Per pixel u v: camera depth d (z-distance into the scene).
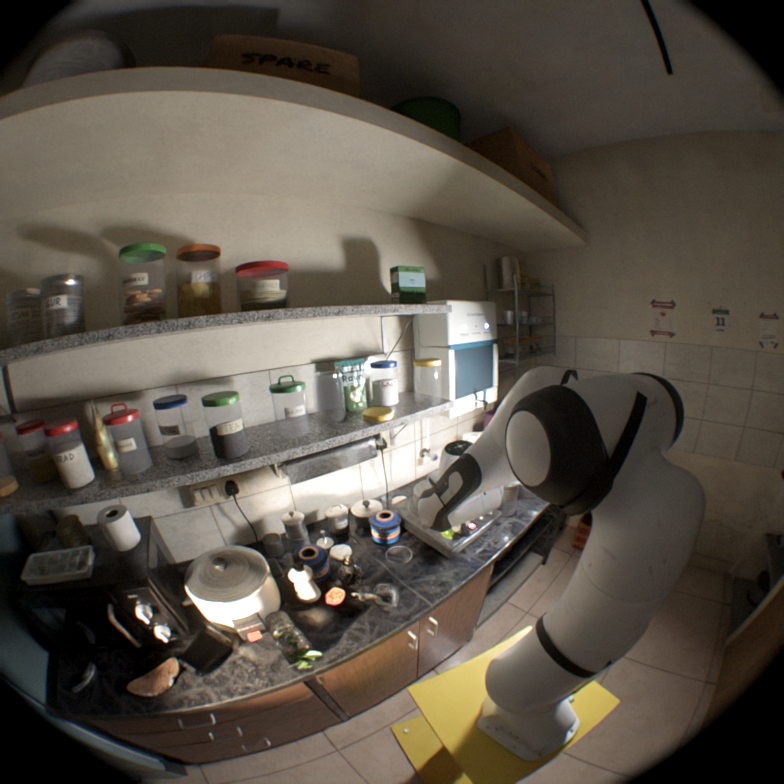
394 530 0.904
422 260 1.239
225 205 0.739
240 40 0.310
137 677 0.238
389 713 0.606
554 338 1.724
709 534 0.835
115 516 0.483
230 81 0.302
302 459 0.784
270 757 0.305
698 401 0.996
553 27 0.368
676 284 1.028
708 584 0.657
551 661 0.156
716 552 0.752
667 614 0.663
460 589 0.688
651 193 0.981
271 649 0.459
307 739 0.440
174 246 0.673
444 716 0.262
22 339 0.330
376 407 0.968
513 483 1.025
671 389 0.200
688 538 0.110
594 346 1.528
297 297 0.934
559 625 0.181
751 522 0.589
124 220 0.559
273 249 0.861
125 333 0.445
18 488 0.308
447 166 0.704
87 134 0.236
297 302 0.937
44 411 0.463
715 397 0.903
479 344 1.195
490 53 0.606
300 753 0.357
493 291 1.470
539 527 1.307
